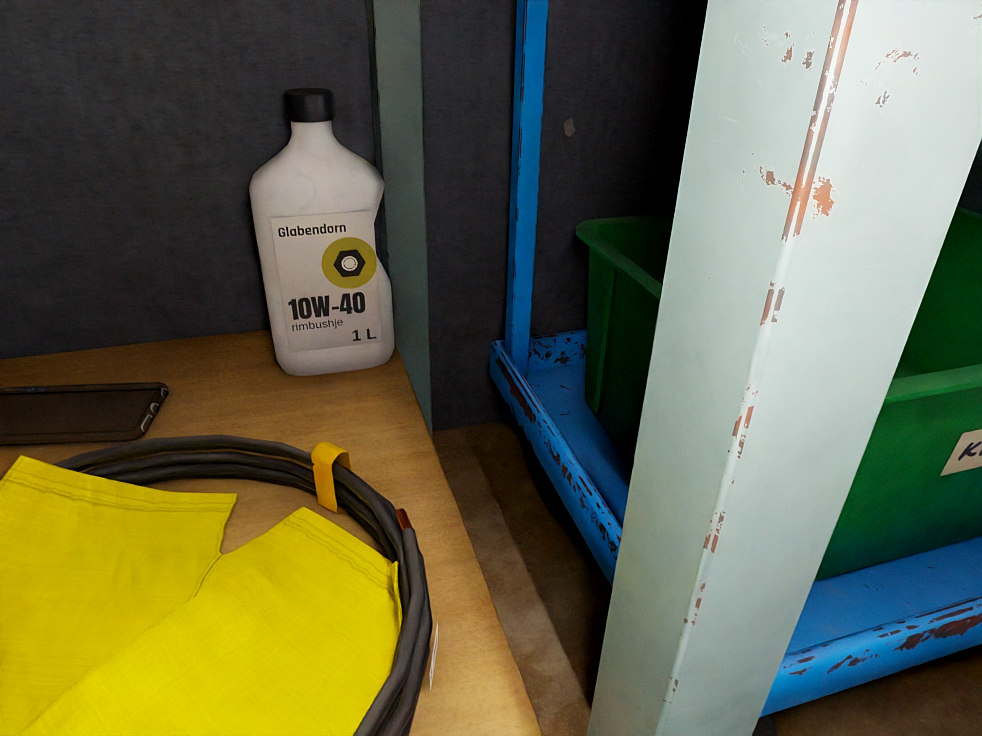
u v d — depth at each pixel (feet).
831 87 0.350
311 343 1.916
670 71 2.271
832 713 1.716
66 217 1.960
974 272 2.031
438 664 1.165
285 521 1.450
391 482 1.578
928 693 1.766
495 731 1.063
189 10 1.795
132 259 2.075
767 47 0.385
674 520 0.567
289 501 1.514
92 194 1.950
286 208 1.711
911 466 1.333
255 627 1.187
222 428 1.747
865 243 0.409
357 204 1.760
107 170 1.931
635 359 1.689
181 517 1.451
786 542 0.547
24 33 1.712
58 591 1.269
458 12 1.991
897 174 0.390
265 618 1.210
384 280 1.917
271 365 2.027
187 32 1.819
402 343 2.299
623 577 0.684
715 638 0.591
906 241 0.419
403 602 1.187
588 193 2.413
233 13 1.828
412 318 2.262
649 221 1.901
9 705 1.067
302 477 1.485
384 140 1.945
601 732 0.806
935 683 1.792
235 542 1.402
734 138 0.426
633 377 1.718
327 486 1.443
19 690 1.091
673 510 0.566
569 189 2.383
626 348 1.728
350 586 1.300
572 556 2.176
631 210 2.498
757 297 0.425
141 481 1.500
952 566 1.534
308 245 1.772
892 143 0.378
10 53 1.725
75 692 1.012
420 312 2.259
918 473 1.355
